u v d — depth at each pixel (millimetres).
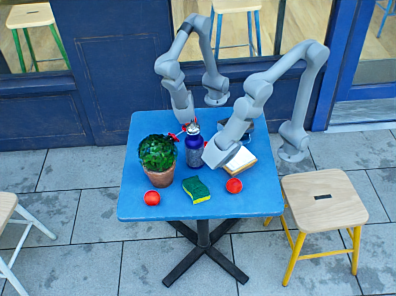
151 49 2147
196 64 2295
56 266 2033
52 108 2437
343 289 1863
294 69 2259
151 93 2365
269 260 1993
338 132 2651
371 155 2482
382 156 2470
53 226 2217
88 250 2092
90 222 2223
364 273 1916
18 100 2371
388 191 2269
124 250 2080
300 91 1288
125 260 2037
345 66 2350
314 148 2554
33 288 1951
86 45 2110
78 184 2436
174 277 1925
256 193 1382
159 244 2095
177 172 1475
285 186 1771
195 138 1373
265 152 1526
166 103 2418
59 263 2045
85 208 2297
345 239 2057
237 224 2160
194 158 1428
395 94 2527
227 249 2052
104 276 1978
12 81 2301
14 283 1804
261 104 1165
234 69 2267
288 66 1141
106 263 2030
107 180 2448
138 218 1334
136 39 2098
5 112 2442
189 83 2349
